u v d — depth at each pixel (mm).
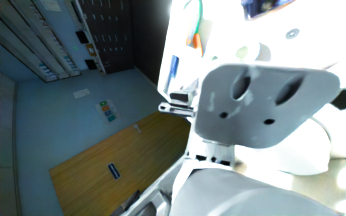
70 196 683
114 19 1346
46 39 1205
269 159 163
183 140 1365
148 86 2111
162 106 144
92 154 928
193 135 100
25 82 1337
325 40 91
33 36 1094
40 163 840
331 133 120
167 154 1181
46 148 935
